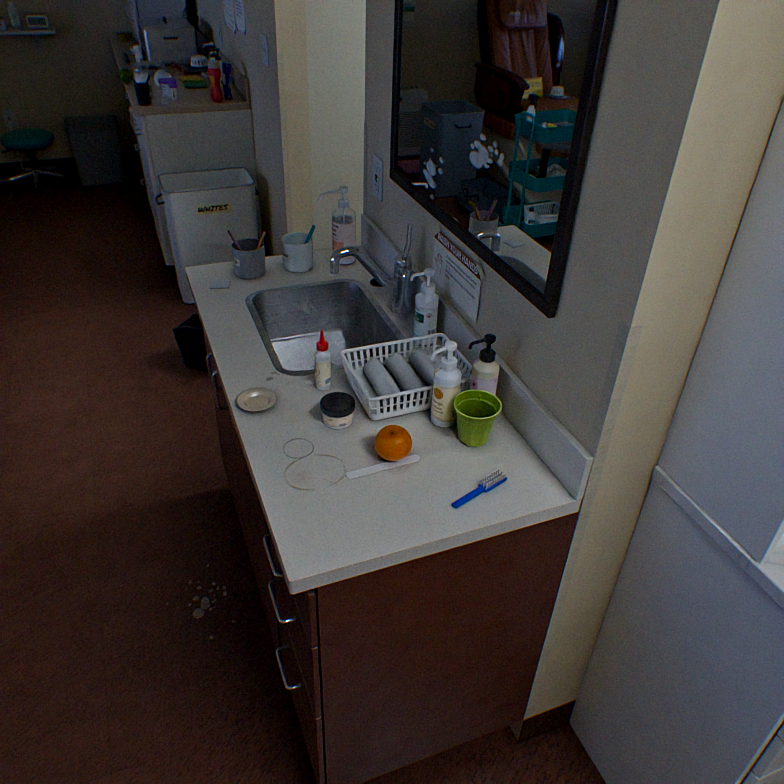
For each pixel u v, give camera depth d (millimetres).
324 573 1095
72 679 1844
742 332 1030
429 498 1236
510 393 1398
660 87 892
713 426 1121
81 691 1818
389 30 1658
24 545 2211
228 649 1933
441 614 1289
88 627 1975
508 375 1392
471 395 1368
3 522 2288
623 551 1410
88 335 3256
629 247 1006
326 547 1135
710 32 805
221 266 1971
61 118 4888
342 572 1111
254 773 1663
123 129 5074
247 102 3355
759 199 959
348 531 1165
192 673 1870
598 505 1279
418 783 1657
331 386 1508
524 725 1703
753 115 897
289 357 1862
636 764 1529
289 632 1478
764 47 844
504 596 1337
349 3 2701
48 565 2150
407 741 1527
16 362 3053
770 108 901
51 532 2260
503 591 1325
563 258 1150
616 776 1619
